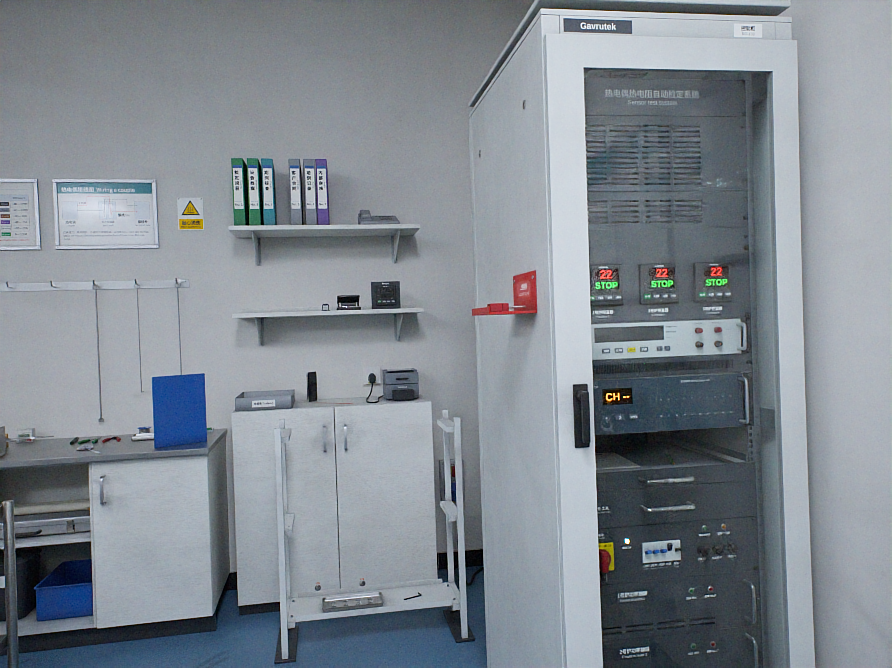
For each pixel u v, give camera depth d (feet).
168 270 11.664
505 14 12.581
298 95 11.990
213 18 11.751
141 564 9.881
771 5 5.543
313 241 12.053
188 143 11.700
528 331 5.852
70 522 10.073
